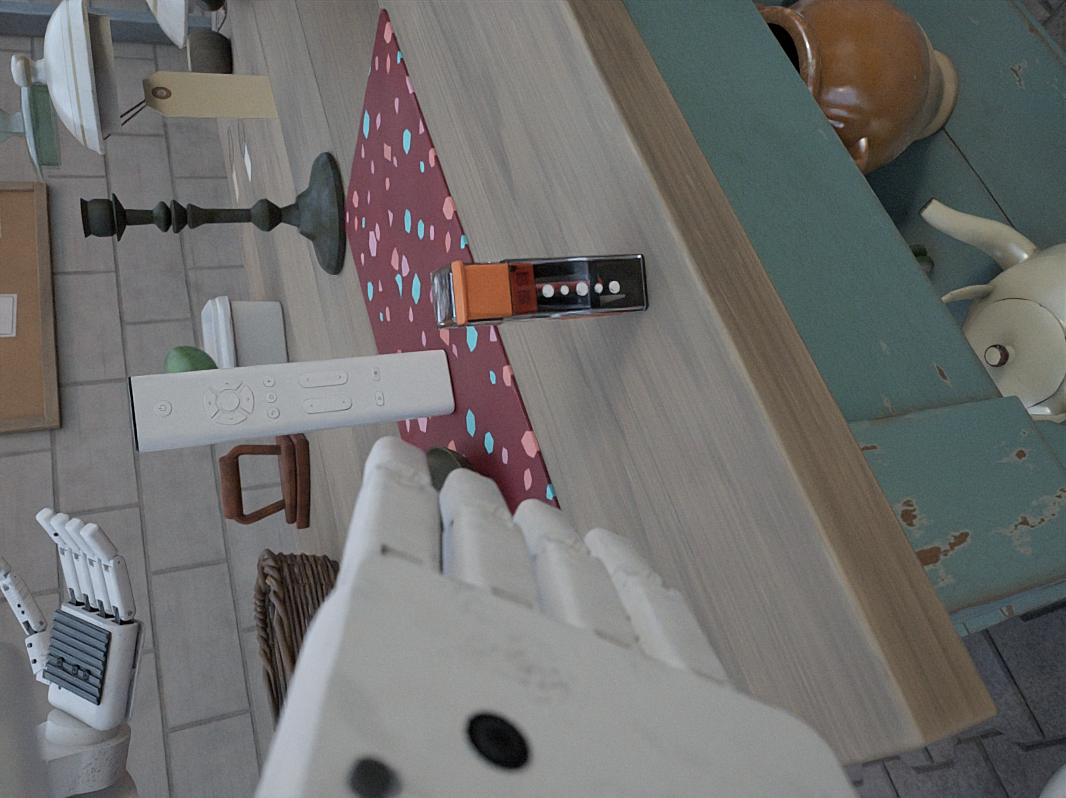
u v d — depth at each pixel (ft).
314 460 3.226
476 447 1.564
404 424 1.995
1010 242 2.511
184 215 2.293
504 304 0.919
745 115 1.322
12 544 6.821
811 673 0.806
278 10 2.940
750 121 1.317
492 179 1.381
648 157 0.989
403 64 1.726
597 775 0.311
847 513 0.799
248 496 7.678
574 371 1.188
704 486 0.933
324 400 1.533
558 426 1.253
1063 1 2.987
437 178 1.605
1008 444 1.081
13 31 9.565
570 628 0.395
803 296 1.133
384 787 0.251
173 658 6.772
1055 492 1.062
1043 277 2.243
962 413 1.083
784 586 0.829
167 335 8.264
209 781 6.404
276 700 3.284
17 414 7.348
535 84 1.204
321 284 2.750
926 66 2.503
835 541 0.776
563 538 0.617
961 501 0.998
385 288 2.022
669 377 0.973
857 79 2.430
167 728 6.505
